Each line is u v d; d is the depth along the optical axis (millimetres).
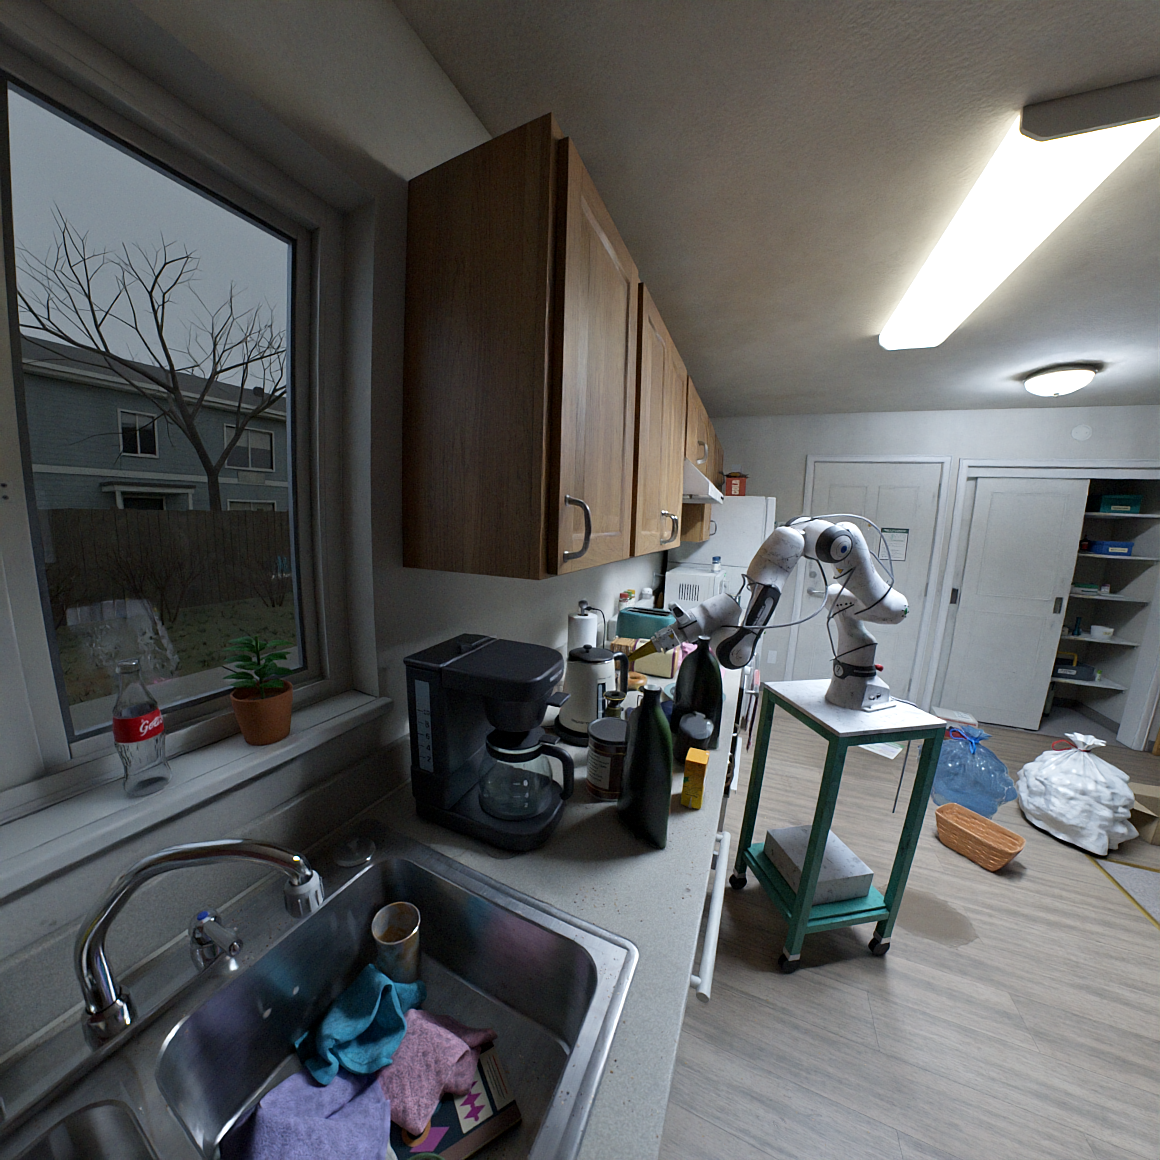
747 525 2745
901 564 3072
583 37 687
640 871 638
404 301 753
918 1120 852
